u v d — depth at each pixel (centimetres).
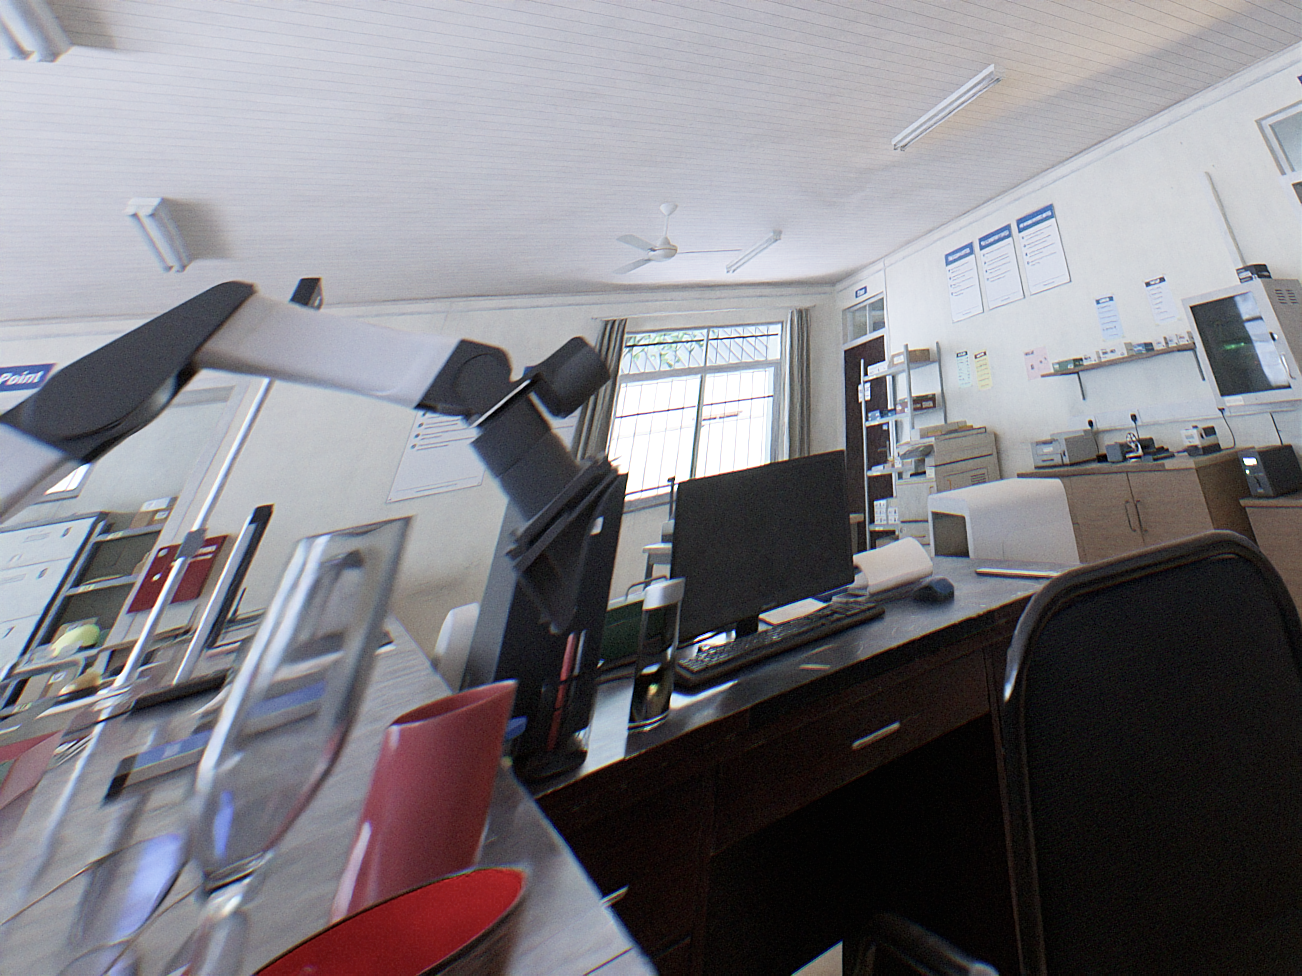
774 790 112.3
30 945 56.7
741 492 160.3
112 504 736.5
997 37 352.8
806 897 154.1
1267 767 80.2
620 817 102.0
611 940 40.2
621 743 107.8
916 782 147.5
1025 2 326.2
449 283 580.4
